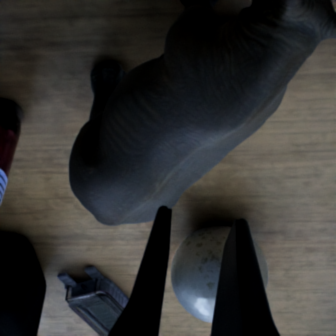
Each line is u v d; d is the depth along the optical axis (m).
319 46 0.238
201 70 0.185
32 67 0.251
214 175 0.290
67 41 0.242
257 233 0.318
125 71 0.250
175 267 0.297
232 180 0.291
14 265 0.312
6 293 0.302
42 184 0.299
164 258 0.153
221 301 0.166
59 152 0.284
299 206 0.302
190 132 0.193
